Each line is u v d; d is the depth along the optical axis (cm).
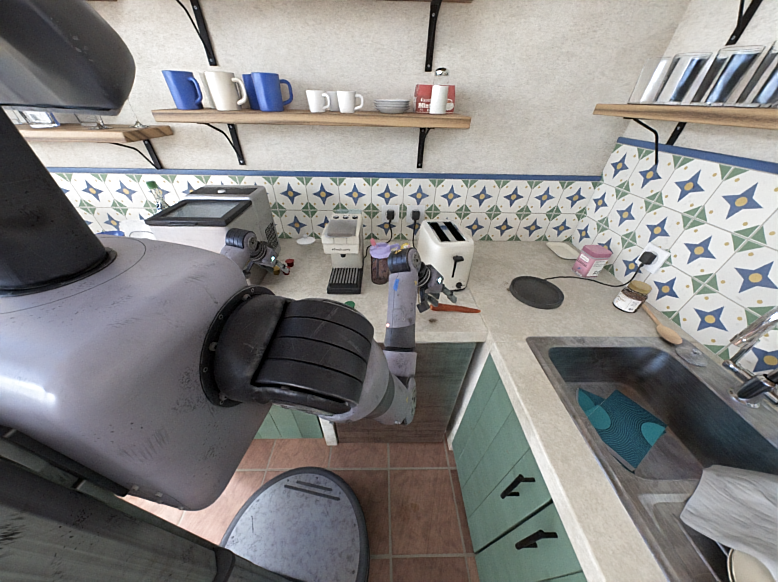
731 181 71.2
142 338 17.4
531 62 90.4
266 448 135.5
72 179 110.7
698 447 67.2
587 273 103.8
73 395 14.6
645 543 42.4
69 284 20.7
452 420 129.7
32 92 19.5
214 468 24.8
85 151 105.4
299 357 21.3
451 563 103.2
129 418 16.7
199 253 25.1
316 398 20.8
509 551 71.7
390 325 56.9
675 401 72.7
